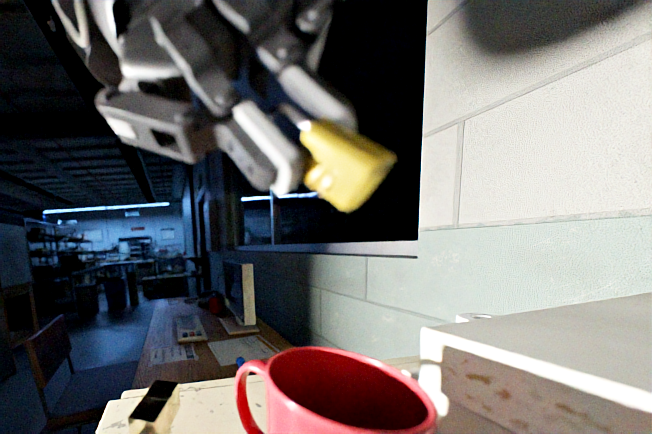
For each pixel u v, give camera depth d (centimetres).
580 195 30.3
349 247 79.2
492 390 14.3
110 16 11.5
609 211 28.4
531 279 35.1
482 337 15.6
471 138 40.5
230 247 229.6
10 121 391.2
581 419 11.3
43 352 102.7
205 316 147.1
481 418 15.3
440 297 47.4
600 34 28.0
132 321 381.7
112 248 1046.0
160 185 888.2
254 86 11.2
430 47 45.4
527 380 12.9
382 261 59.9
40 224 1038.9
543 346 13.9
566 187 31.3
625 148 27.1
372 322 64.6
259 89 11.0
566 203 31.4
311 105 8.2
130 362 143.7
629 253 27.4
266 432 20.7
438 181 46.0
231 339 108.5
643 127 26.0
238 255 191.8
